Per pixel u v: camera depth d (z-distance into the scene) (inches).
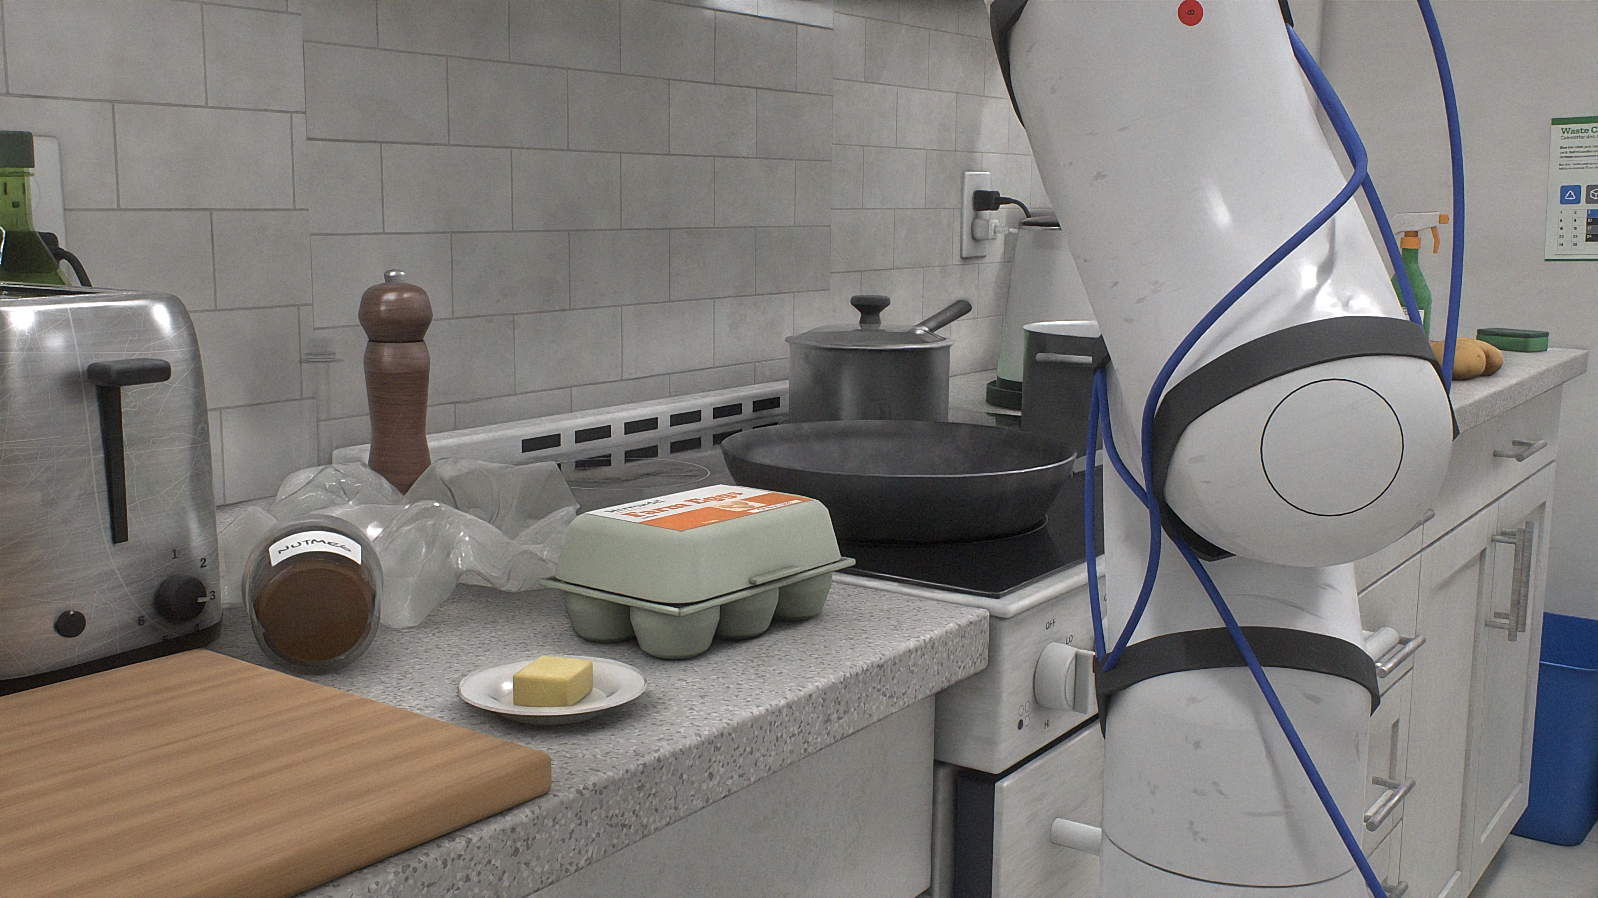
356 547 32.92
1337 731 25.62
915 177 80.90
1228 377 22.21
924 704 38.54
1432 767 86.85
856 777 36.23
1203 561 27.44
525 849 25.32
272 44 48.92
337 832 22.64
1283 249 22.04
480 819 24.76
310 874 22.22
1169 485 23.85
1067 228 25.54
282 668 32.60
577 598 34.25
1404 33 129.21
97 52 44.34
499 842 24.82
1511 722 104.96
